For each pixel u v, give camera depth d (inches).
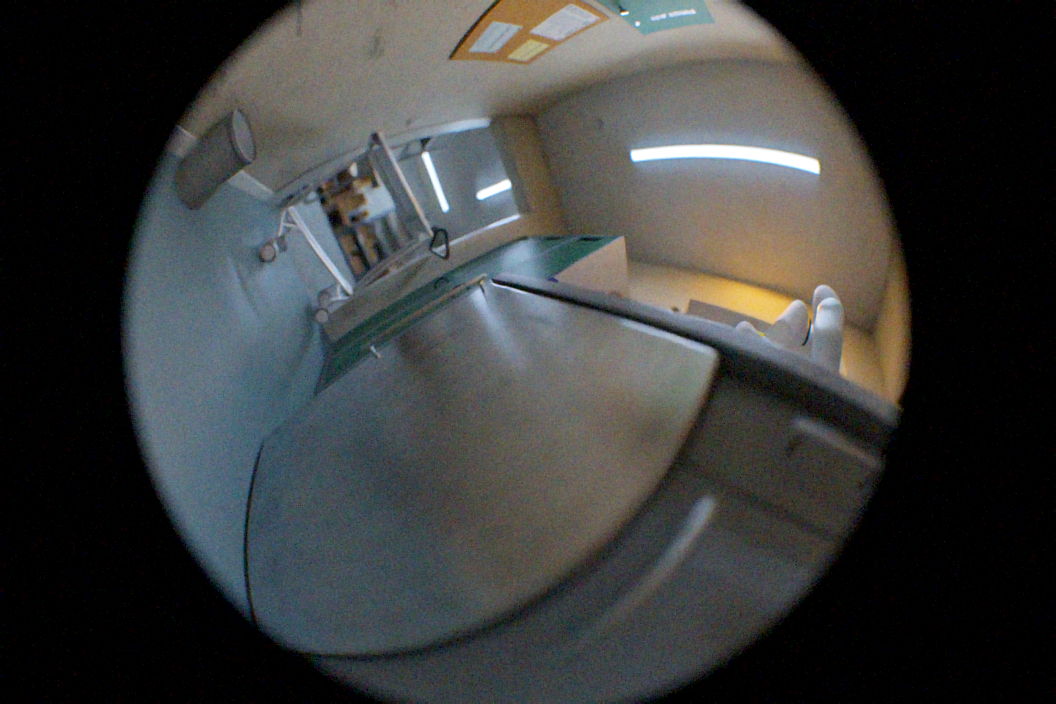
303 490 7.16
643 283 60.74
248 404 12.64
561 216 90.72
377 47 10.52
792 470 2.96
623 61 25.56
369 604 2.63
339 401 13.90
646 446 6.27
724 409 7.02
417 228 57.06
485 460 7.80
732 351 7.74
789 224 24.22
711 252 50.28
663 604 2.25
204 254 8.28
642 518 5.30
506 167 75.71
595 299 14.97
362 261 183.56
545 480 6.54
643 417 7.21
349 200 139.99
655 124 39.93
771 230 30.12
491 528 5.48
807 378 4.09
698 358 8.17
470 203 145.51
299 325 36.40
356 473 8.16
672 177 47.42
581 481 6.13
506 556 4.57
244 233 19.37
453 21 10.63
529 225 82.99
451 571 4.25
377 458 8.83
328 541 4.76
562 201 87.42
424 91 29.60
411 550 4.92
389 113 32.47
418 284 66.00
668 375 8.21
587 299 15.28
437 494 6.88
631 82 34.34
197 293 7.17
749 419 5.94
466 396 11.06
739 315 37.43
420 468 8.03
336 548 4.54
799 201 18.28
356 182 137.02
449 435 9.24
